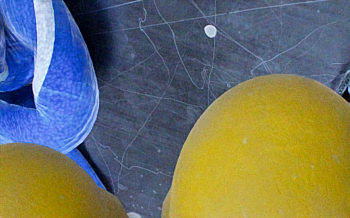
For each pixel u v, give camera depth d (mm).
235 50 285
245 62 287
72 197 55
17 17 271
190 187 53
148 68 301
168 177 333
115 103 316
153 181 336
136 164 333
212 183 51
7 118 289
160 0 282
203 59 292
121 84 310
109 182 344
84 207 56
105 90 314
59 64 275
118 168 338
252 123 51
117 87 311
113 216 59
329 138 51
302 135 51
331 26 269
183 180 54
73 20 282
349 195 50
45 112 284
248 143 51
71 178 57
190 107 307
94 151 336
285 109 52
